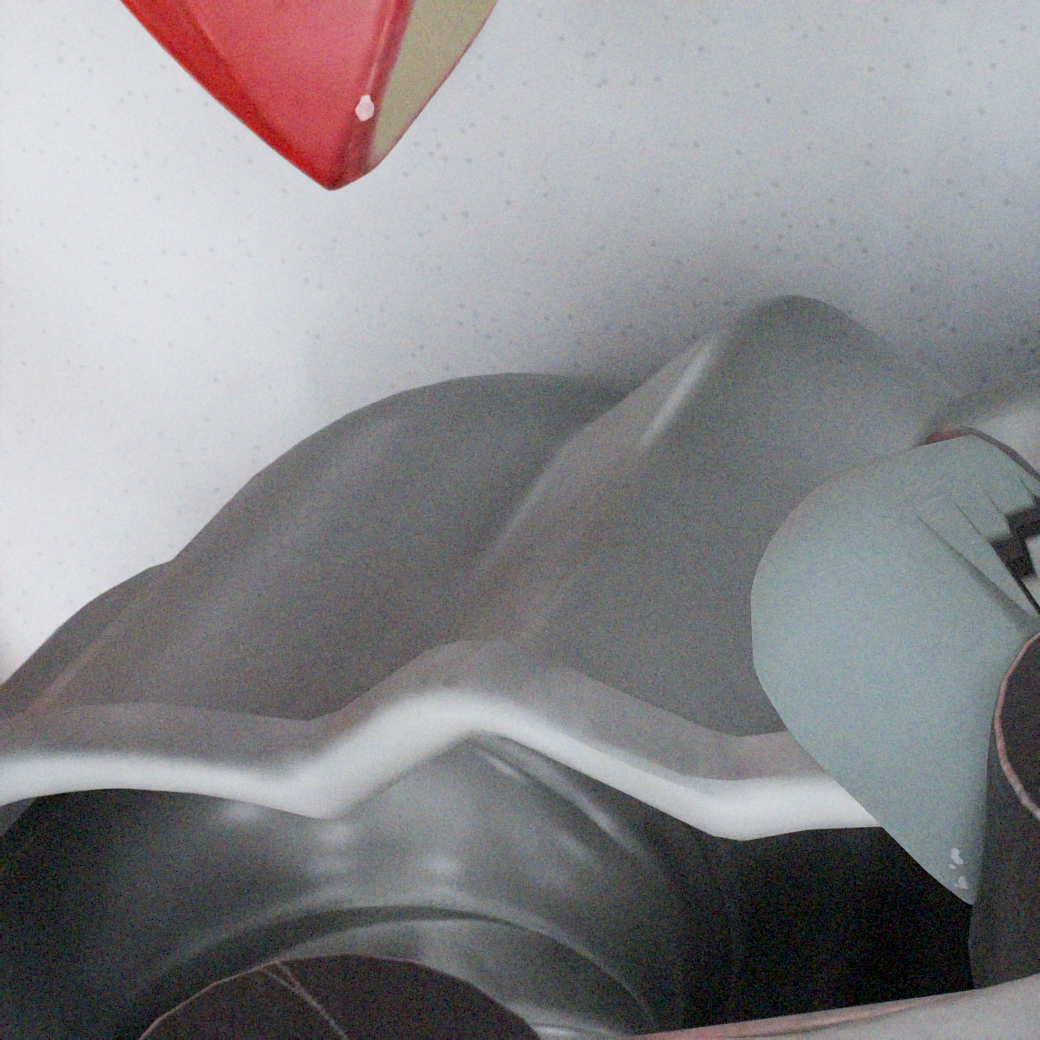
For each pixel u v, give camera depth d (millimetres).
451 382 267
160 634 231
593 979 353
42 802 295
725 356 235
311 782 201
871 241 275
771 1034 85
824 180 272
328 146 232
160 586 246
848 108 266
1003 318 276
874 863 296
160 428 328
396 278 300
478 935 363
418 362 307
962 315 277
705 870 317
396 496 242
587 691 191
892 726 116
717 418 227
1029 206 266
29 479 342
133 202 306
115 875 341
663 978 328
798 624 120
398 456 249
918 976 289
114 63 294
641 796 190
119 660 230
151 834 342
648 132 276
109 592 296
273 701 216
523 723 189
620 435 232
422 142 286
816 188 273
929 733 115
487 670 190
